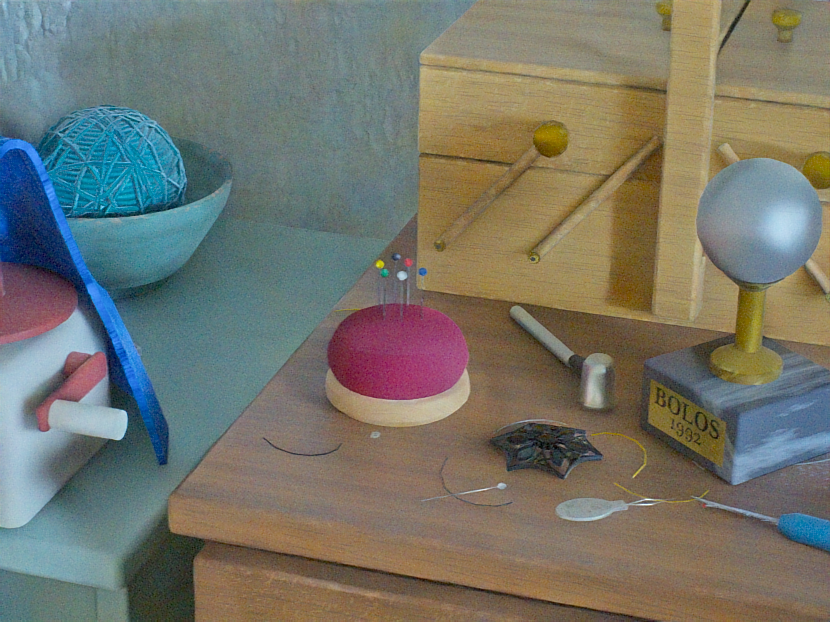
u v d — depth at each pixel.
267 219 1.323
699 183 0.961
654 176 0.989
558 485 0.865
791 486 0.867
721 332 1.011
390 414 0.907
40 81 1.335
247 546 0.853
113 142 1.152
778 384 0.878
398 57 1.249
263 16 1.267
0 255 0.996
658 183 0.991
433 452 0.891
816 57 1.003
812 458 0.891
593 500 0.850
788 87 0.958
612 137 0.988
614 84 0.977
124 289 1.183
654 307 0.994
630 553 0.815
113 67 1.314
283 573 0.851
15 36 1.327
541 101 0.992
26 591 1.003
